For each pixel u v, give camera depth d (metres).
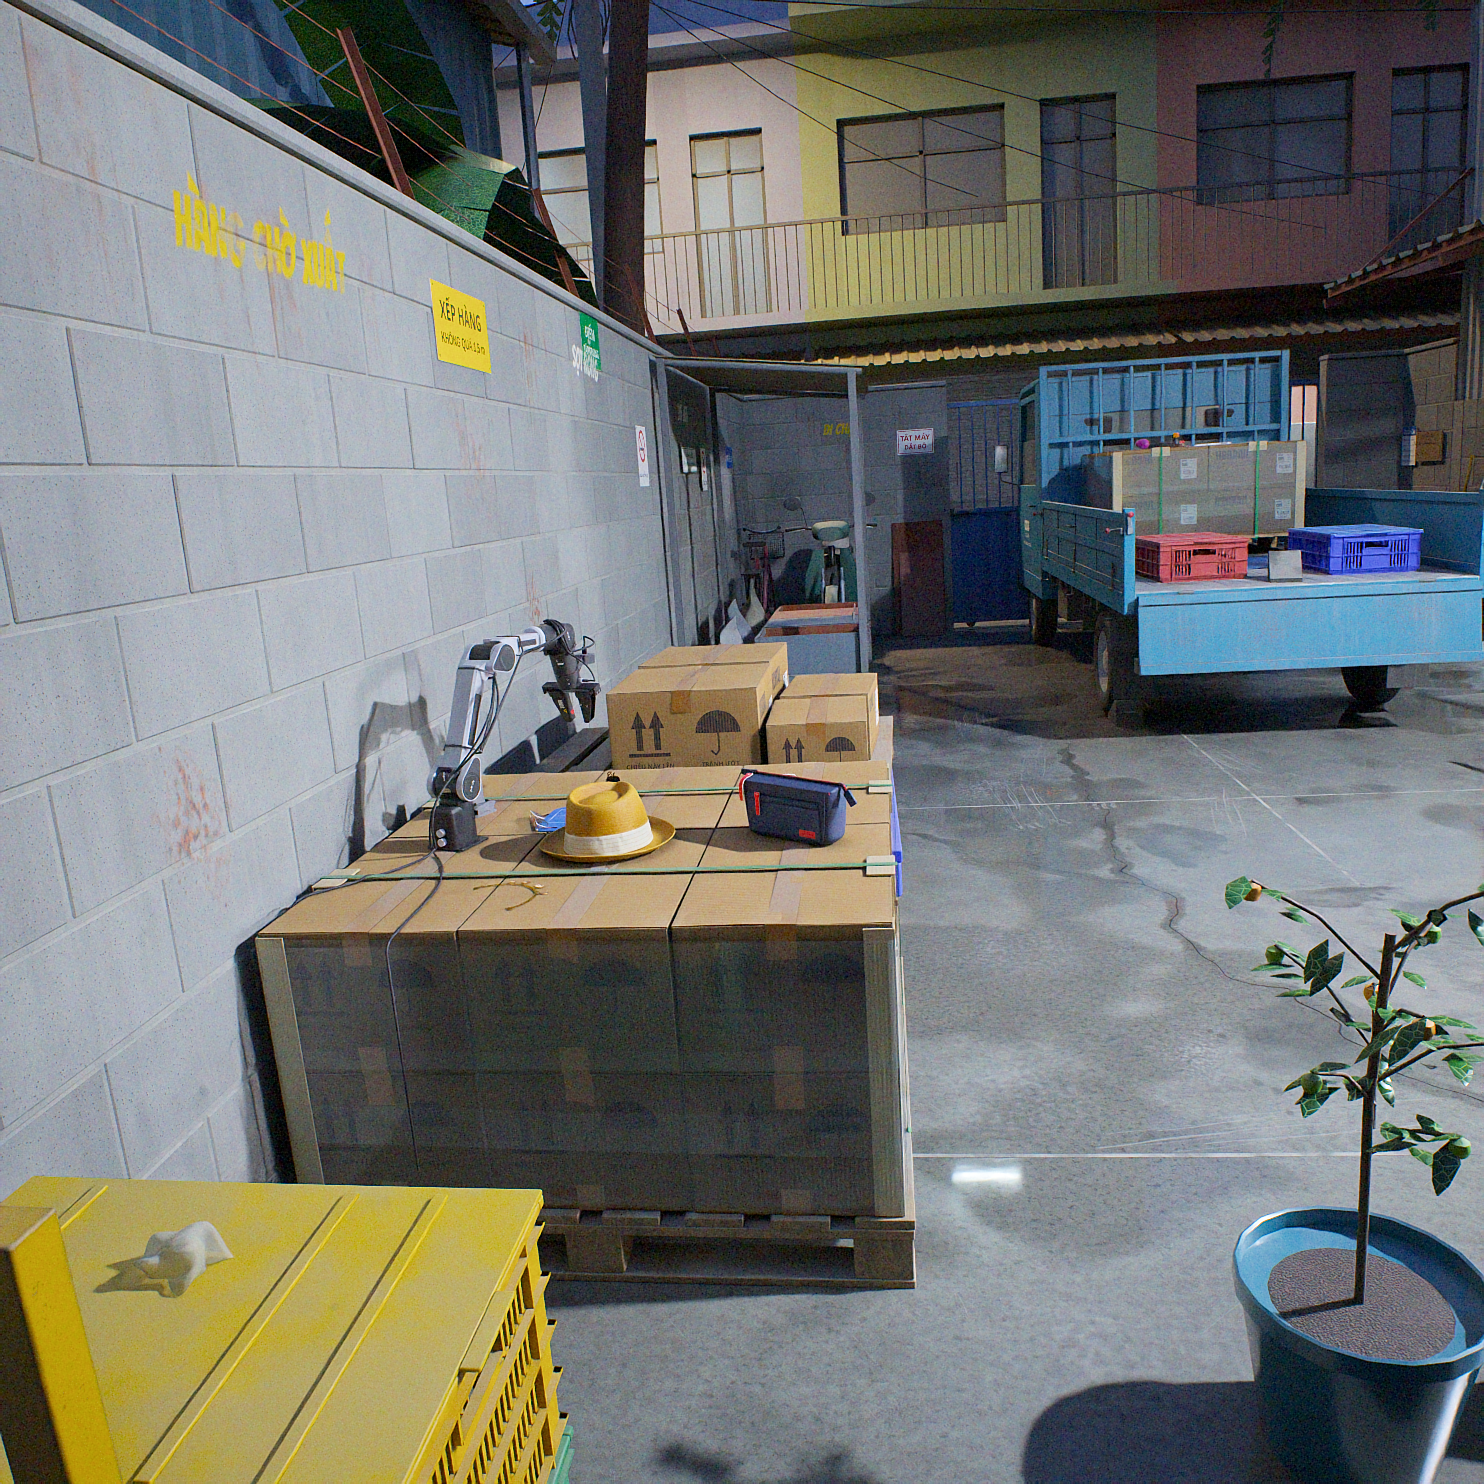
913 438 9.559
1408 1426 1.381
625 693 3.027
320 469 2.310
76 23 1.576
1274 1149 2.225
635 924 1.858
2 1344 0.631
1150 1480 1.510
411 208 2.755
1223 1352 1.722
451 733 2.353
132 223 1.730
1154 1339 1.761
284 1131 2.065
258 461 2.067
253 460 2.051
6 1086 1.412
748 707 2.994
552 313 4.033
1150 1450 1.558
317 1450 0.888
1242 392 7.593
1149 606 5.204
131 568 1.700
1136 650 5.727
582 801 2.246
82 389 1.603
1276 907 3.417
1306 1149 2.216
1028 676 7.503
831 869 2.058
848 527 8.403
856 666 5.951
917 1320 1.842
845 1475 1.556
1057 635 9.228
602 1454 1.619
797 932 1.818
